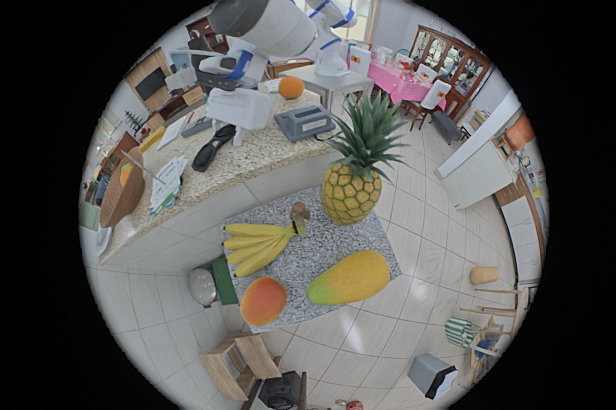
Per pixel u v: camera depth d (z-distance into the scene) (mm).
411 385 619
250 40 95
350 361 823
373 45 1783
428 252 1147
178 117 1914
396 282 1066
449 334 764
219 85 157
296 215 280
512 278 871
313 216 355
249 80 185
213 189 243
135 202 208
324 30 308
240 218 350
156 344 252
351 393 667
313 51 1860
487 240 1162
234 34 72
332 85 487
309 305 285
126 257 251
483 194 869
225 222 346
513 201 927
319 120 236
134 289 303
